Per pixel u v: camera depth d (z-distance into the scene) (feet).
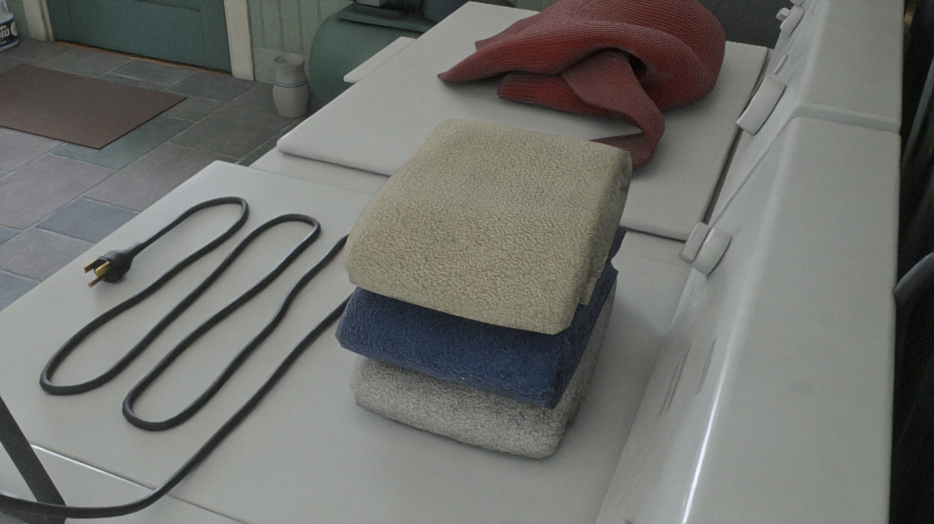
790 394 1.540
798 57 3.188
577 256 1.993
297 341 2.522
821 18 3.251
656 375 2.216
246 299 2.664
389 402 2.217
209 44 11.874
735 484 1.367
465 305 1.979
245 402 2.281
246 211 3.061
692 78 3.730
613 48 3.780
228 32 11.657
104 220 8.869
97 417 2.250
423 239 2.039
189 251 2.884
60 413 2.257
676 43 3.662
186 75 11.962
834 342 1.663
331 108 3.830
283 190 3.228
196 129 10.605
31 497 2.030
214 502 2.036
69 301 2.646
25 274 8.069
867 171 2.239
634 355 2.511
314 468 2.130
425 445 2.203
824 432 1.465
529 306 1.940
